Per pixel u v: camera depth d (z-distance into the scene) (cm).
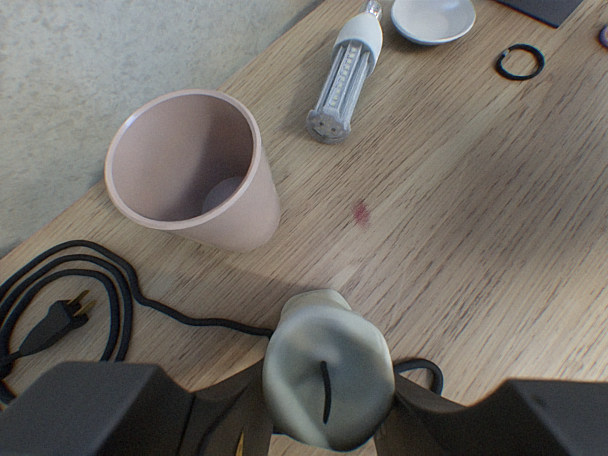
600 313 17.0
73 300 19.0
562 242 18.6
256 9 29.2
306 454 15.9
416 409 6.0
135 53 23.3
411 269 18.8
